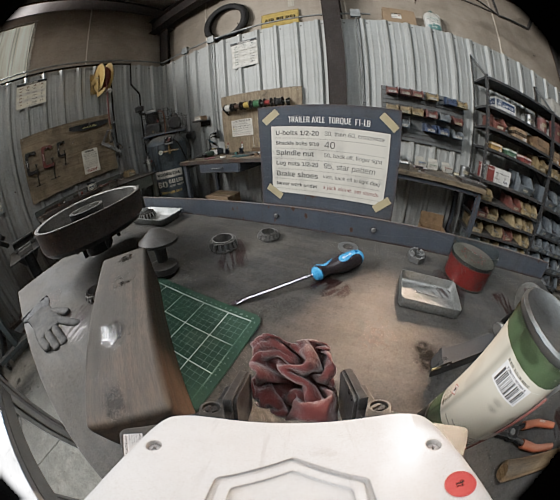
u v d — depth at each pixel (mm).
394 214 2051
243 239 545
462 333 239
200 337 286
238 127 2243
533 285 175
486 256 312
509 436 66
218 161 1916
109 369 142
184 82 2171
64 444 458
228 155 2142
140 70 1848
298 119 439
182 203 726
